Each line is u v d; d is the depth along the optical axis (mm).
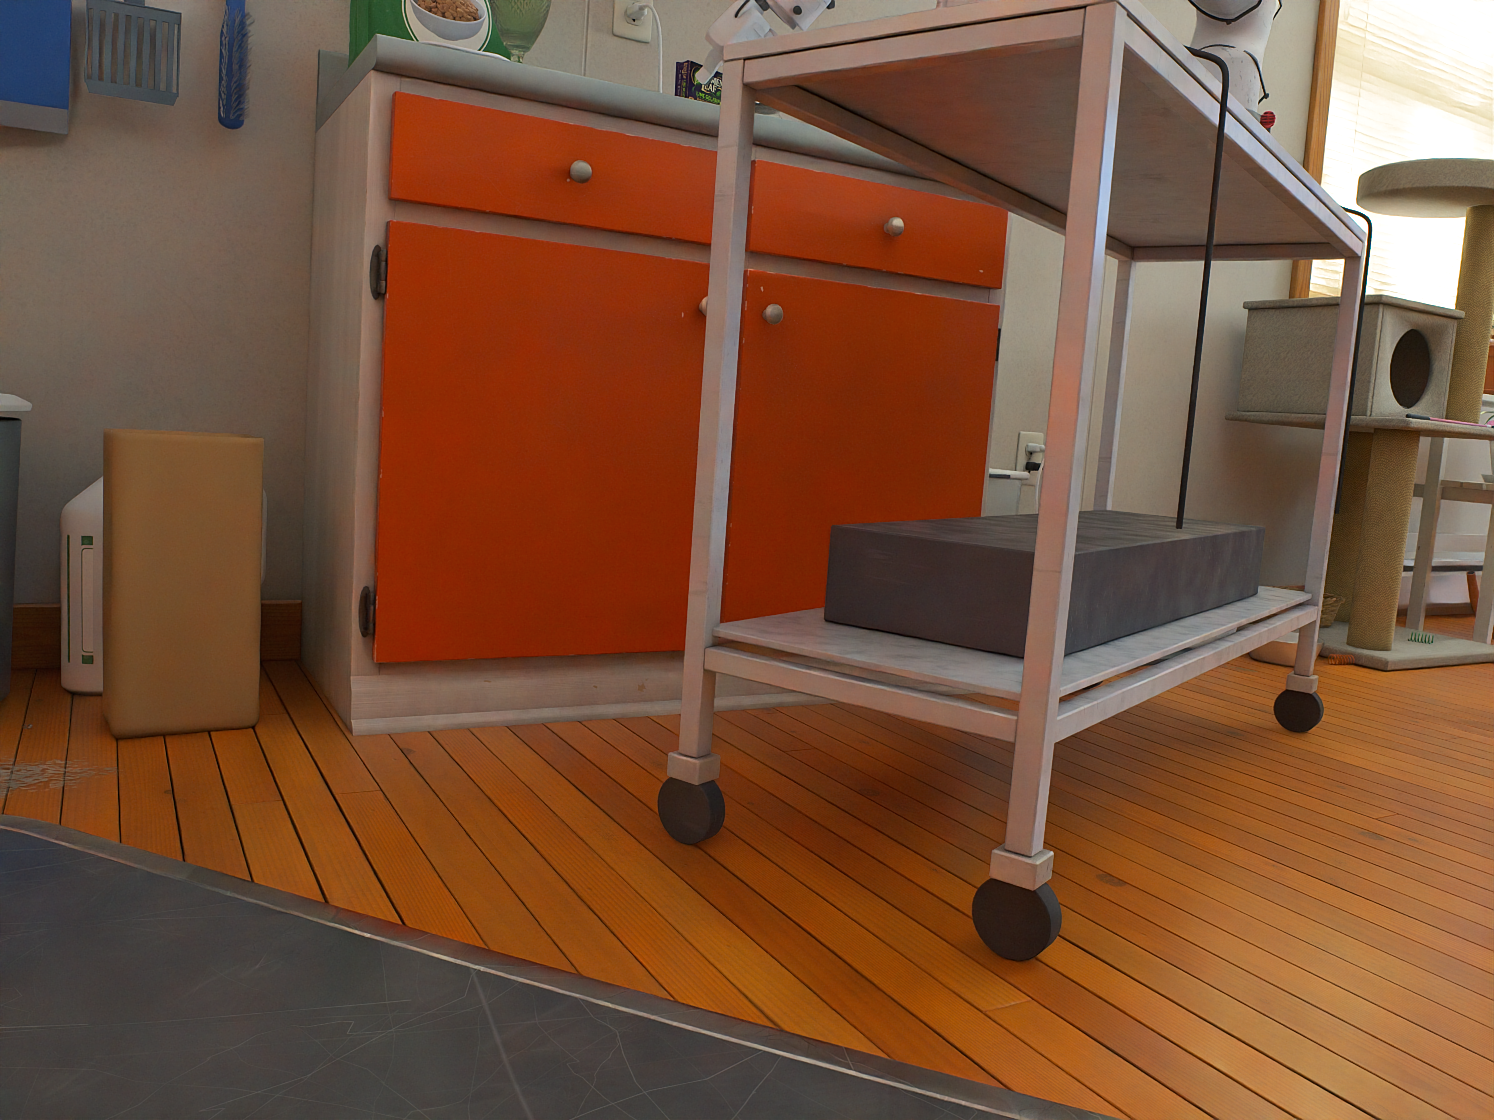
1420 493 2866
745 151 1072
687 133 1556
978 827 1258
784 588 1710
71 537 1482
